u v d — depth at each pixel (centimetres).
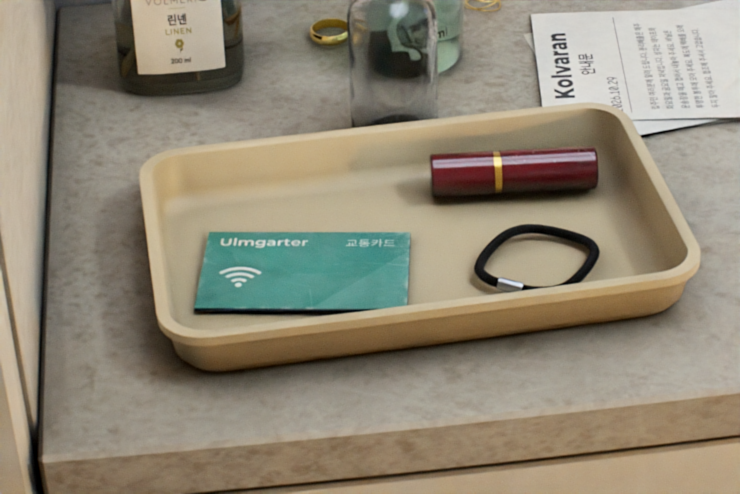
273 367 75.6
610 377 75.1
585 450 74.7
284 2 101.3
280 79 94.5
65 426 72.4
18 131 76.5
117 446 71.4
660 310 78.0
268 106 92.4
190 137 90.0
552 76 94.2
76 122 91.1
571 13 99.6
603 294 76.1
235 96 93.1
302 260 80.8
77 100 92.8
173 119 91.4
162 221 82.9
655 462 75.9
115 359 75.9
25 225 76.0
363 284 79.4
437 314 74.9
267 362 75.0
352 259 80.8
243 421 72.8
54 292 79.6
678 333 77.4
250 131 90.4
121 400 73.7
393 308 74.7
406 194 85.6
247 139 89.8
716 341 76.9
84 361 75.8
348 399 73.9
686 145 89.4
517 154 84.6
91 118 91.4
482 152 84.8
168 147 89.3
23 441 70.8
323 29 98.8
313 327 73.9
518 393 74.3
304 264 80.5
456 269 80.8
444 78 94.6
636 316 78.0
